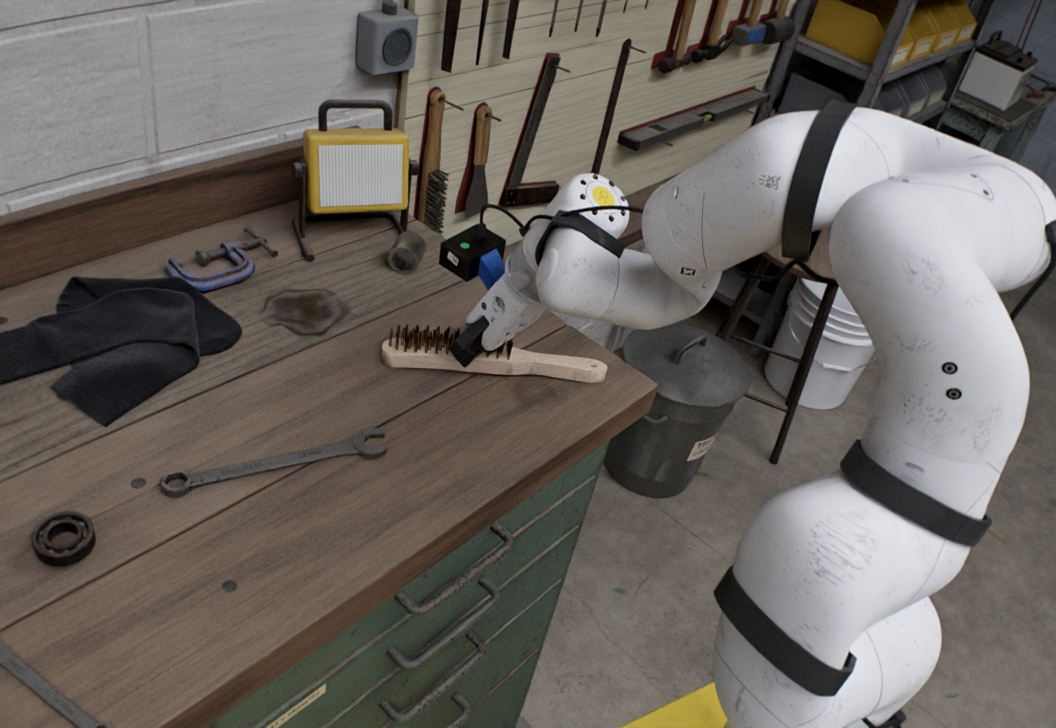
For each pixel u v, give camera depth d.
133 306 1.059
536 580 1.281
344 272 1.210
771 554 0.534
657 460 2.132
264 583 0.806
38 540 0.756
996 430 0.498
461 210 1.652
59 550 0.749
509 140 1.648
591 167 1.922
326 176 1.176
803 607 0.519
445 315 1.175
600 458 1.203
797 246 0.610
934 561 0.529
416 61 1.363
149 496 0.859
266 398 0.992
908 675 0.597
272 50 1.202
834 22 2.300
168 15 1.061
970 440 0.501
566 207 0.836
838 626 0.508
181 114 1.151
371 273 1.220
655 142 1.969
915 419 0.513
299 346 1.072
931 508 0.520
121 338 1.015
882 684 0.582
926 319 0.473
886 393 0.532
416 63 1.365
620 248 0.819
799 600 0.520
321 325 1.111
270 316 1.107
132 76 1.070
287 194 1.313
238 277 1.133
